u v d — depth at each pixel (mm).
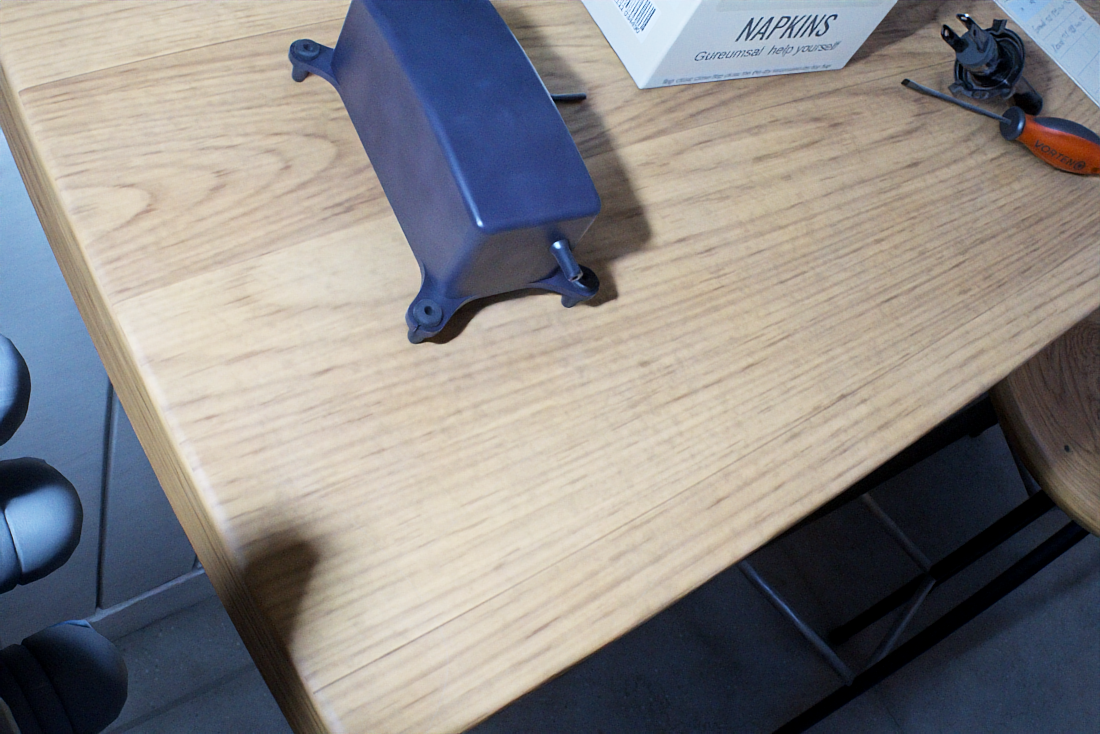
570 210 320
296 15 389
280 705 297
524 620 303
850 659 1577
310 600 282
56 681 157
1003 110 555
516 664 295
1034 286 482
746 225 422
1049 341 467
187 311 312
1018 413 872
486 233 306
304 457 303
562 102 418
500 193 311
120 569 1008
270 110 362
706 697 1457
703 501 347
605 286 378
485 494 319
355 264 343
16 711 152
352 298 336
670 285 390
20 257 508
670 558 332
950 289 454
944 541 1770
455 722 280
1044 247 502
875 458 386
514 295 361
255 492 292
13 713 151
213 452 293
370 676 278
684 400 365
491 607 301
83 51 344
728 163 437
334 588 287
